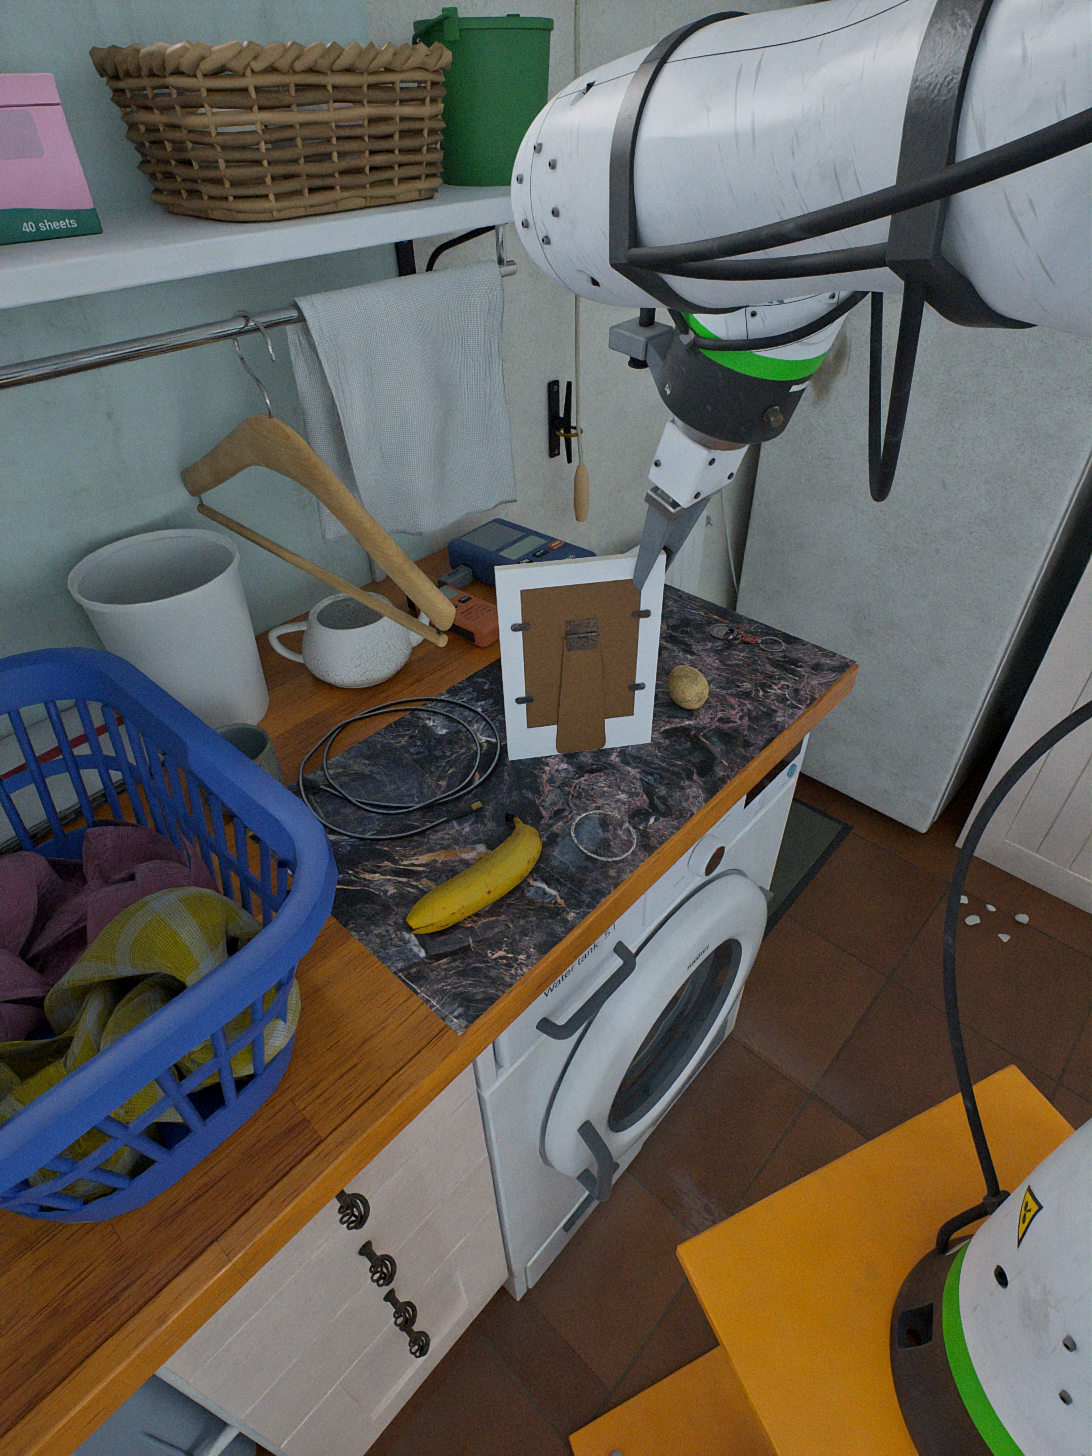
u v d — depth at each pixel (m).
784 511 1.721
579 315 1.132
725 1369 1.140
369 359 0.705
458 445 0.835
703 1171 1.358
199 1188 0.515
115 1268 0.481
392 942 0.658
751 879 1.142
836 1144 1.389
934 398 1.405
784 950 1.696
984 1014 1.574
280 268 0.850
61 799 0.759
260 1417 0.703
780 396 0.516
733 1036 1.547
